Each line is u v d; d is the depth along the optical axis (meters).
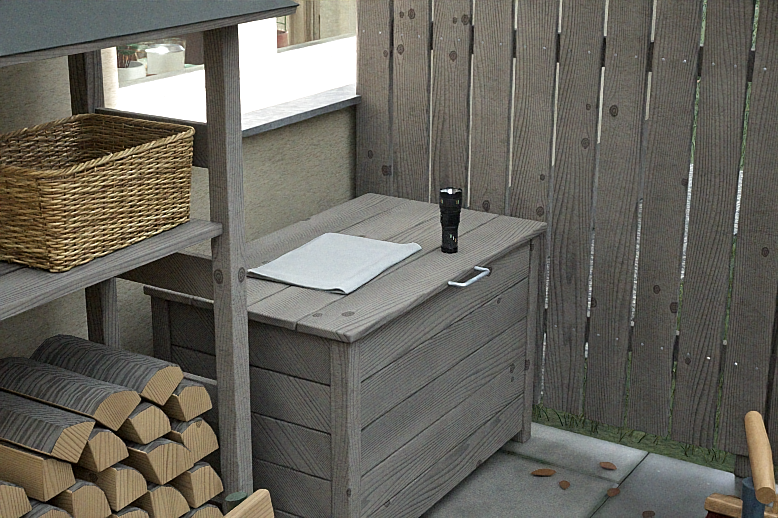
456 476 2.935
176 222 2.211
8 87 2.355
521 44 3.053
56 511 2.012
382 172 3.363
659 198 2.971
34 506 2.005
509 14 3.048
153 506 2.238
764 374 2.949
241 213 2.258
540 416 3.437
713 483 3.046
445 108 3.210
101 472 2.147
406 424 2.675
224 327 2.306
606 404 3.193
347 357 2.413
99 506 2.110
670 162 2.933
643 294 3.058
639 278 3.052
